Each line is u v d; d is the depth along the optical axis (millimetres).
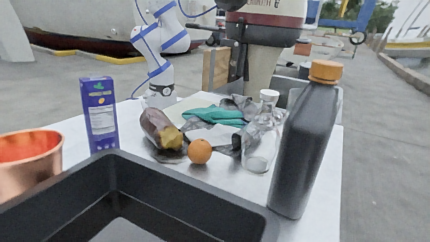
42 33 5382
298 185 311
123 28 4513
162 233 289
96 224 293
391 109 3477
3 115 2289
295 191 316
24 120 2223
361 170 1908
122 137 515
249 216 256
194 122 571
